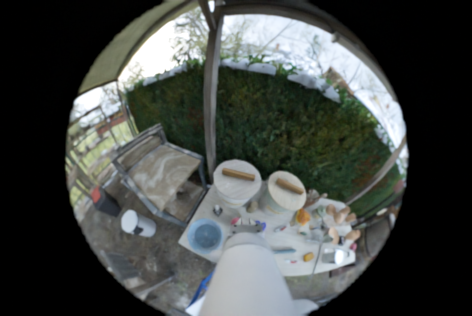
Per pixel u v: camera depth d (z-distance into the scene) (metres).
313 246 0.352
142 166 0.625
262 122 0.689
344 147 0.497
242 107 0.645
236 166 0.552
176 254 0.625
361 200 0.652
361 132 0.345
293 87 0.467
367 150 0.355
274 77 0.506
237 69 0.508
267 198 0.484
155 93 0.739
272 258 0.061
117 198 0.789
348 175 0.591
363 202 0.627
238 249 0.074
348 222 0.396
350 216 0.397
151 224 0.722
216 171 0.503
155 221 0.846
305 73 0.337
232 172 0.468
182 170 0.693
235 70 0.512
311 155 0.651
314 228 0.419
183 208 0.954
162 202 0.462
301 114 0.553
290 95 0.509
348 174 0.589
